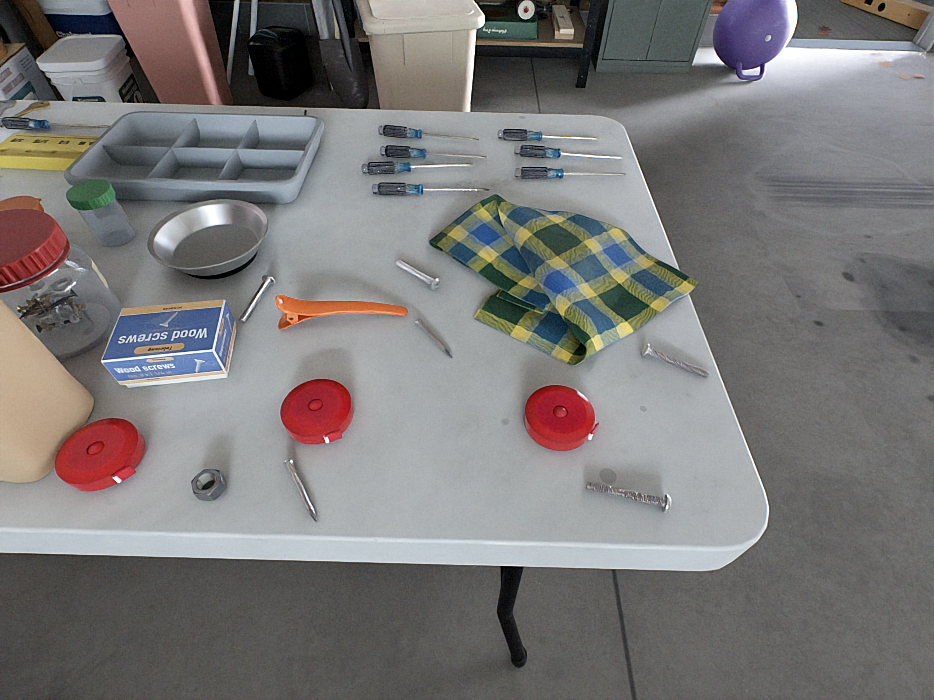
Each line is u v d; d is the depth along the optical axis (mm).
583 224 509
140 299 458
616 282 477
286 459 356
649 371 414
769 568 1034
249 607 969
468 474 351
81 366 407
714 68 2752
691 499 342
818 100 2508
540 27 2542
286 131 638
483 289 474
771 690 897
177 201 559
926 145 2223
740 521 332
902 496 1142
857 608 987
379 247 513
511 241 514
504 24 2388
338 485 344
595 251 490
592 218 552
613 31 2538
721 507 338
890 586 1015
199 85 1984
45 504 332
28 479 335
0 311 300
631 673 909
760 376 1360
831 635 955
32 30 2688
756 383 1345
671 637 948
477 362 417
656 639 946
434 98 1817
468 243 498
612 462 359
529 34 2415
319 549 335
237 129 637
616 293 469
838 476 1171
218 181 528
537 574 1018
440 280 482
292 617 959
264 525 325
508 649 931
